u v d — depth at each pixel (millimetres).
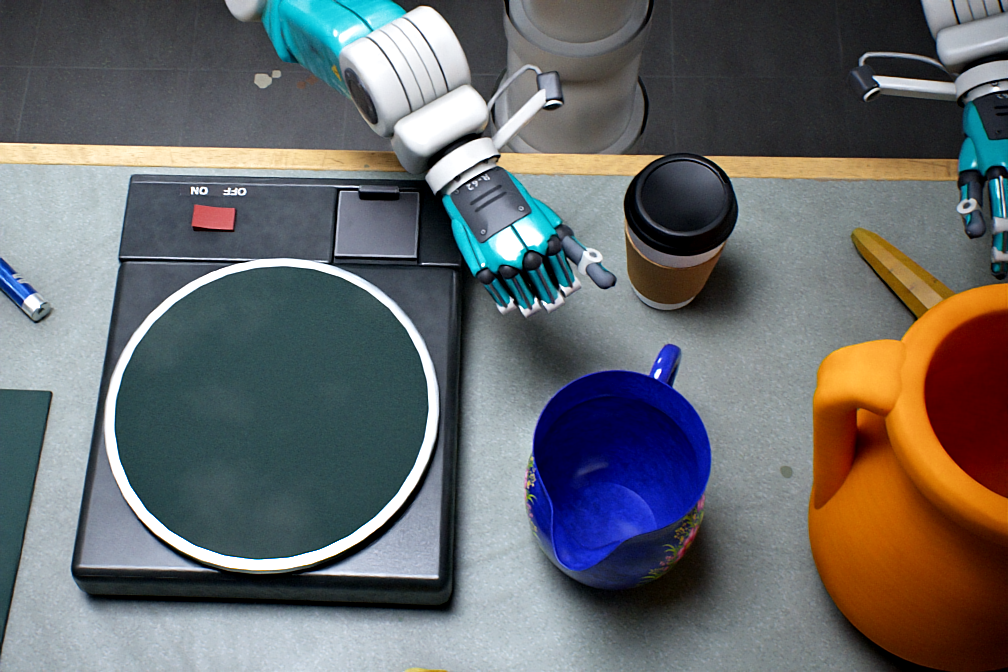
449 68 918
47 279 1074
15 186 1111
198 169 1110
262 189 1053
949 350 802
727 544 964
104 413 981
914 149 2164
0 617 961
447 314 1002
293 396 967
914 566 811
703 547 964
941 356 801
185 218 1045
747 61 2246
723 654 933
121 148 1122
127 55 2306
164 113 2255
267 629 953
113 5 2351
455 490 988
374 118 927
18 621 964
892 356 770
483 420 1009
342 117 2237
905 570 817
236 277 1008
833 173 1083
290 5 1024
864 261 1050
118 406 970
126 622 960
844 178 1082
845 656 930
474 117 912
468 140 918
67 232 1091
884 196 1072
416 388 965
